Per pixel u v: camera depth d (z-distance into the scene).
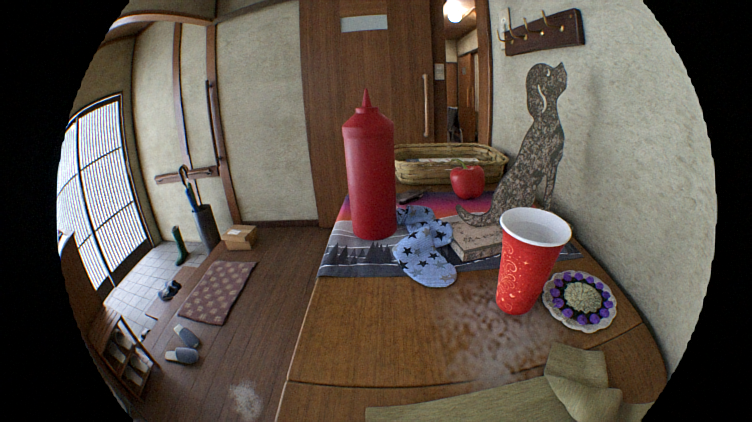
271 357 1.140
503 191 0.401
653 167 0.213
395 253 0.388
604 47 0.254
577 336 0.222
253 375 1.019
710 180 0.078
